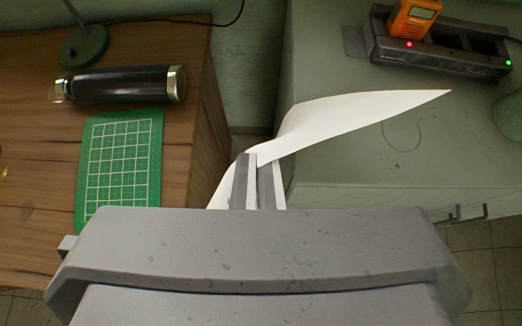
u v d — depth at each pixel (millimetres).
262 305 52
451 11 479
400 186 379
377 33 392
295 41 437
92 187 481
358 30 445
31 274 430
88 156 499
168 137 514
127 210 71
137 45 580
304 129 172
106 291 52
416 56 393
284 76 623
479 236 1192
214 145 867
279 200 96
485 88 422
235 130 1286
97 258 57
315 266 58
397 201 493
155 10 603
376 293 54
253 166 120
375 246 62
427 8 329
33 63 573
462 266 1149
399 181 369
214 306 52
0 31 621
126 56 571
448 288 58
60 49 563
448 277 55
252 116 1148
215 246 62
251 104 1053
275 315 50
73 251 58
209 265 58
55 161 497
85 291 56
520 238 1185
